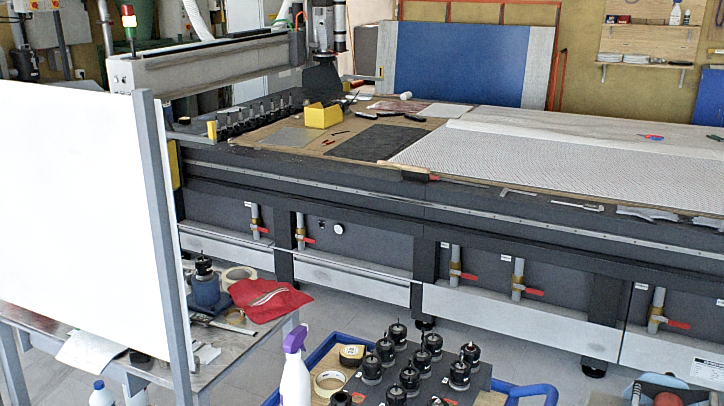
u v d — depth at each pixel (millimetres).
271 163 3323
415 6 7276
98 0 5954
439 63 6769
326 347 1754
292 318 1834
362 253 3360
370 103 4582
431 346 1535
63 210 1433
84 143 1315
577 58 6622
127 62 3274
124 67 3297
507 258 2956
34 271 1583
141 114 1164
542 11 6629
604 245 2612
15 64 5242
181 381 1394
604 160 3214
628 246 2566
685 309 2639
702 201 2660
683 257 2476
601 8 6349
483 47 6506
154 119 1183
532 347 3109
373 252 3322
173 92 3552
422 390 1449
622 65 6437
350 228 3341
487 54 6502
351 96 4735
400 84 7038
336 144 3539
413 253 3110
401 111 4314
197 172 3611
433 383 1473
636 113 6530
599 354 2809
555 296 2905
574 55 6626
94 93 1247
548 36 6180
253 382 2857
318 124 3893
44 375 2911
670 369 2675
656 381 1260
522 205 2726
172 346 1365
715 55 6016
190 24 6547
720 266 2422
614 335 2744
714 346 2604
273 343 3151
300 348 1438
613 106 6614
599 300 2727
